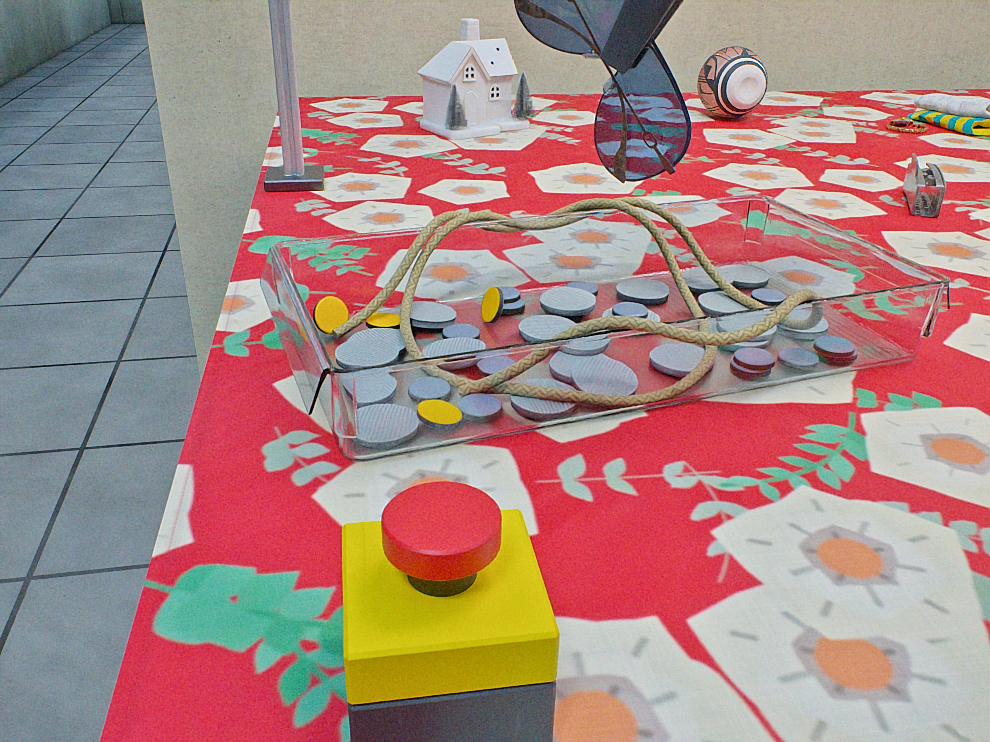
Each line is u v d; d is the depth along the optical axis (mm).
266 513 418
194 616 356
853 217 858
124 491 1861
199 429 485
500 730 292
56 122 5073
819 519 422
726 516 422
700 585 378
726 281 647
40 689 1385
